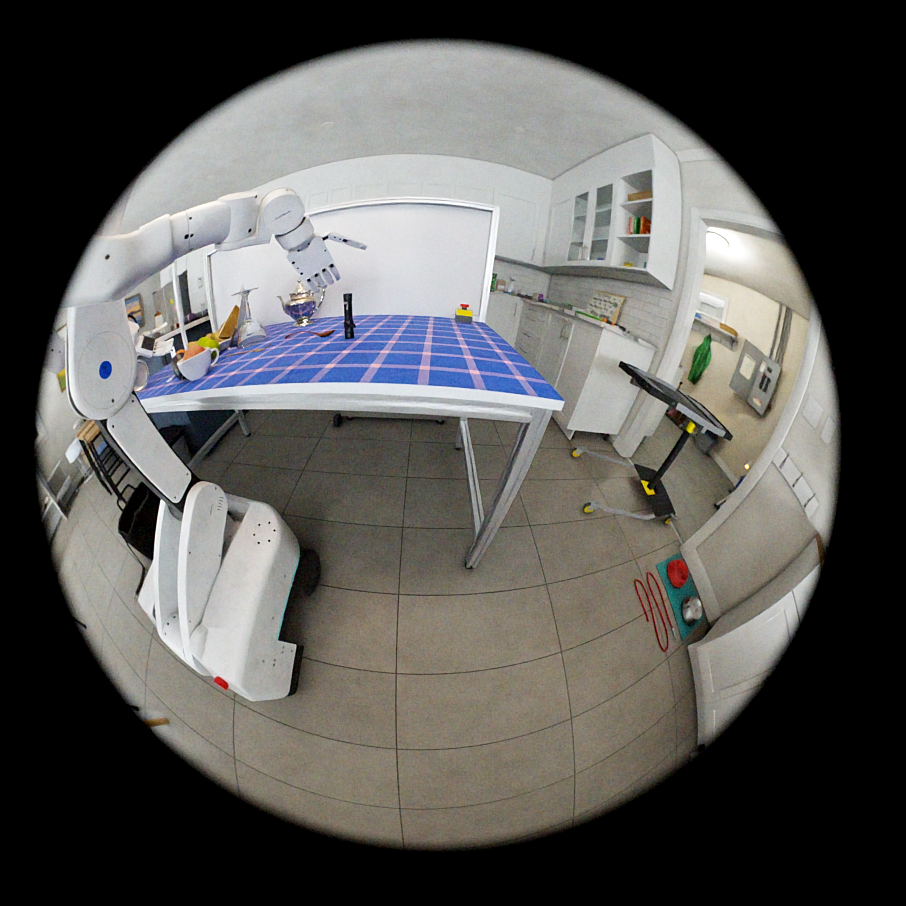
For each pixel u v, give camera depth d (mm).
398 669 511
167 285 1104
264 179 898
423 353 470
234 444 1245
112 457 652
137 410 167
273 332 713
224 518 417
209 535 351
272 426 1444
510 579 805
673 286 751
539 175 1254
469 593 757
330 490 1079
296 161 817
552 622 647
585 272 1591
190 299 1559
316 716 306
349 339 551
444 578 802
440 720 369
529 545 931
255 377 349
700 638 329
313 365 392
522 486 1216
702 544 648
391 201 579
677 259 608
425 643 597
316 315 917
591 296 1719
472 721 364
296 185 1185
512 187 1443
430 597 737
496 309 2287
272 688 254
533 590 763
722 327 1172
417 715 380
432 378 363
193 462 792
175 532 312
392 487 1142
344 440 1394
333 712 337
